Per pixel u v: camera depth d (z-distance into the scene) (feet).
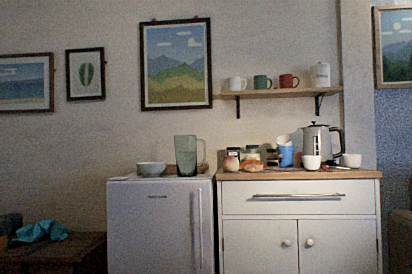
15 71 6.147
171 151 5.834
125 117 5.935
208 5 5.817
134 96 5.925
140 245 4.050
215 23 5.798
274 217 4.016
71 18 6.082
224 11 5.785
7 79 6.160
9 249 4.853
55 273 4.529
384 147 5.457
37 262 4.560
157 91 5.858
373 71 5.494
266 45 5.696
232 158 4.167
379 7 5.456
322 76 5.115
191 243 3.984
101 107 5.986
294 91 5.019
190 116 5.811
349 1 5.496
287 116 5.635
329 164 4.544
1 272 4.613
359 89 5.450
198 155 5.782
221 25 5.786
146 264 4.037
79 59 6.019
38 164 6.092
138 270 4.046
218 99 5.765
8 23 6.212
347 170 4.057
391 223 5.060
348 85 5.470
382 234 5.432
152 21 5.857
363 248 3.901
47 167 6.073
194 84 5.790
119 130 5.942
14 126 6.158
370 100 5.429
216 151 5.750
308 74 5.612
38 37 6.143
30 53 6.081
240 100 5.724
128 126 5.926
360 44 5.463
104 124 5.974
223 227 4.078
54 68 6.097
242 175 4.001
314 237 3.962
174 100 5.822
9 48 6.200
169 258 4.009
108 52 5.993
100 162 5.968
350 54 5.477
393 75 5.444
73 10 6.081
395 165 5.431
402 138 5.428
